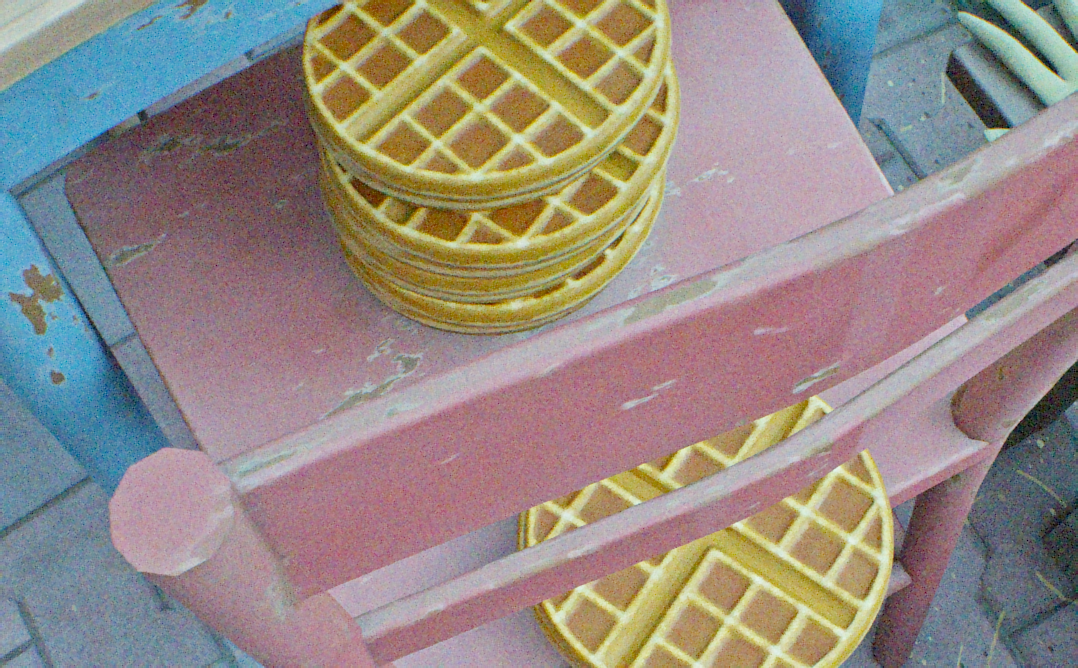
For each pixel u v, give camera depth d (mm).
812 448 573
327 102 729
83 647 1273
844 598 785
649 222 839
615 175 762
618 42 740
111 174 881
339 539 395
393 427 350
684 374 388
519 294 816
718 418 425
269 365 851
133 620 1280
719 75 903
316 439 348
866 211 366
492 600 568
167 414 1327
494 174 718
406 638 568
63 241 1370
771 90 901
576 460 412
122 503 336
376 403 351
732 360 392
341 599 819
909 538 1038
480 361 354
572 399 375
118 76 681
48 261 800
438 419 354
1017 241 422
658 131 769
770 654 776
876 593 785
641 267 870
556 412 378
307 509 369
